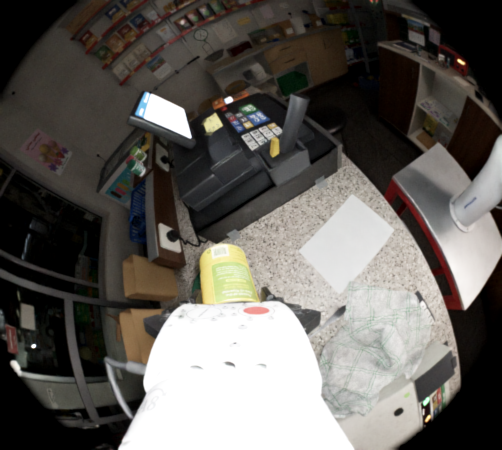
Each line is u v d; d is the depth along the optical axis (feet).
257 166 1.369
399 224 1.095
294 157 1.049
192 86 5.764
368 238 1.188
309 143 1.342
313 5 3.350
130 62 3.481
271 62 4.802
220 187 1.412
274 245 1.524
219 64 4.943
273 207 1.606
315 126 1.390
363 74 4.925
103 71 3.598
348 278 1.157
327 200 1.460
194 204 1.456
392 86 2.801
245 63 5.621
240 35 4.479
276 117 1.449
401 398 0.374
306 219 1.484
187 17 2.926
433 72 1.530
